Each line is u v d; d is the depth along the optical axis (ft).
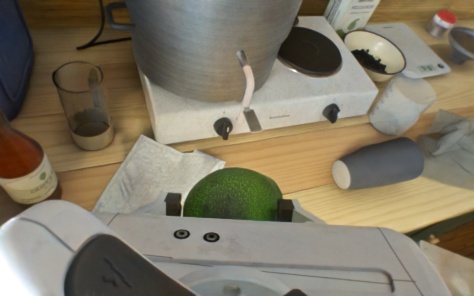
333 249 0.517
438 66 2.914
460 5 3.504
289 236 0.543
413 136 2.400
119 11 2.306
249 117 1.482
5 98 1.649
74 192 1.621
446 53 3.204
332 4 2.699
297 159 2.043
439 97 2.753
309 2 2.796
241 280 0.378
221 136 2.020
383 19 3.285
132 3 1.450
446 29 3.269
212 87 1.660
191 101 1.795
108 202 1.624
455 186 2.200
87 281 0.170
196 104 1.790
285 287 0.402
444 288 0.451
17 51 1.762
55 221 0.184
